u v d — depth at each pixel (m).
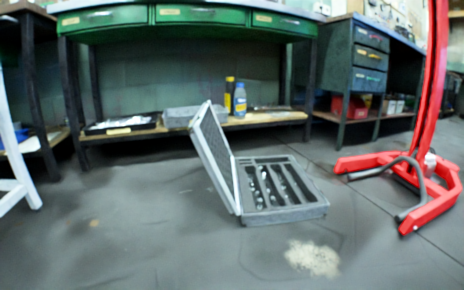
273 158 0.903
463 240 0.322
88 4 0.536
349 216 0.555
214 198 0.678
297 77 1.430
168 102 1.228
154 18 0.702
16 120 0.799
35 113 0.534
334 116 1.166
